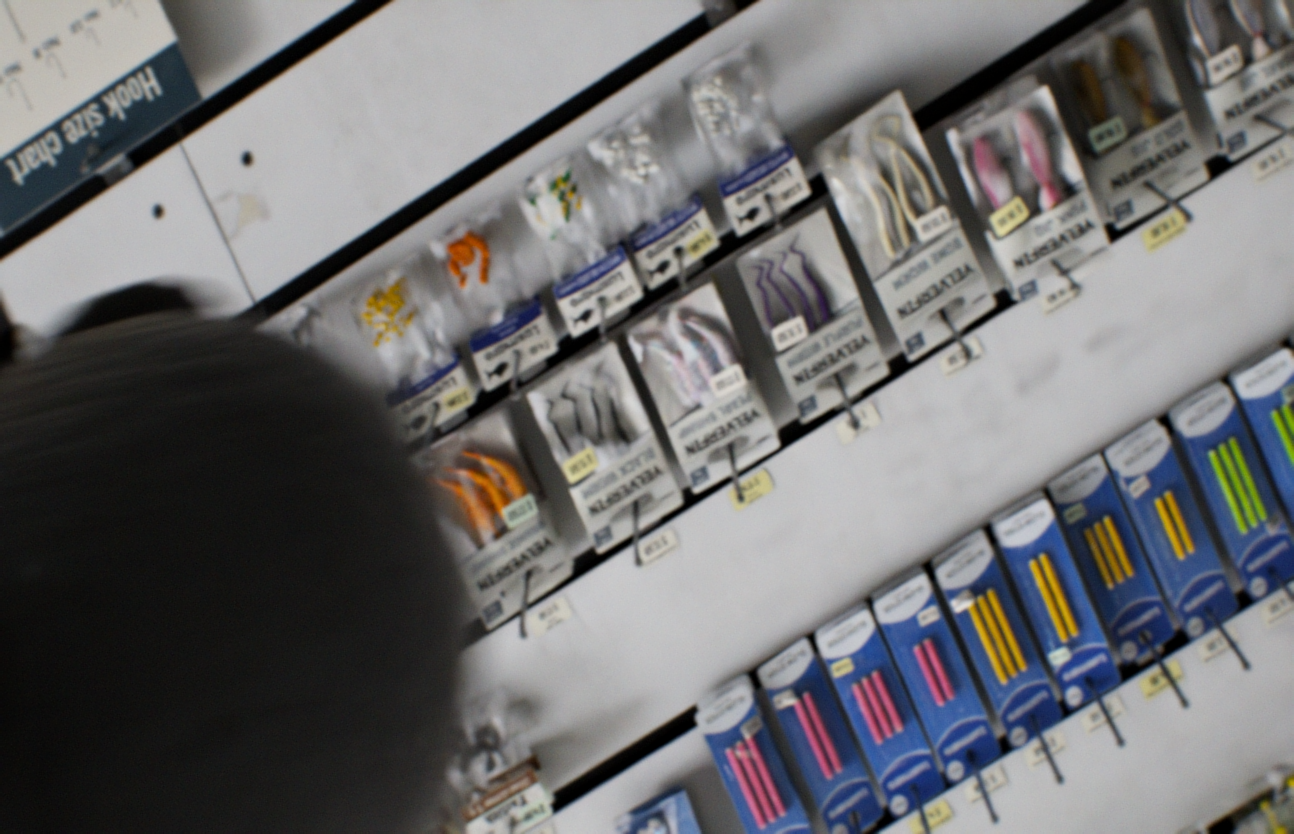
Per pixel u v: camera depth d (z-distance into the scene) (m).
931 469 1.435
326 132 1.415
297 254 1.426
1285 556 1.410
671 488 1.407
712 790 1.467
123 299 0.093
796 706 1.438
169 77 1.390
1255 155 1.403
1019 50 1.411
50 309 1.434
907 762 1.432
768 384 1.430
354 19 1.418
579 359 1.415
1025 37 1.397
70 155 1.398
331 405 0.083
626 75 1.418
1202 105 1.379
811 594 1.448
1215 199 1.408
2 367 0.483
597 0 1.400
